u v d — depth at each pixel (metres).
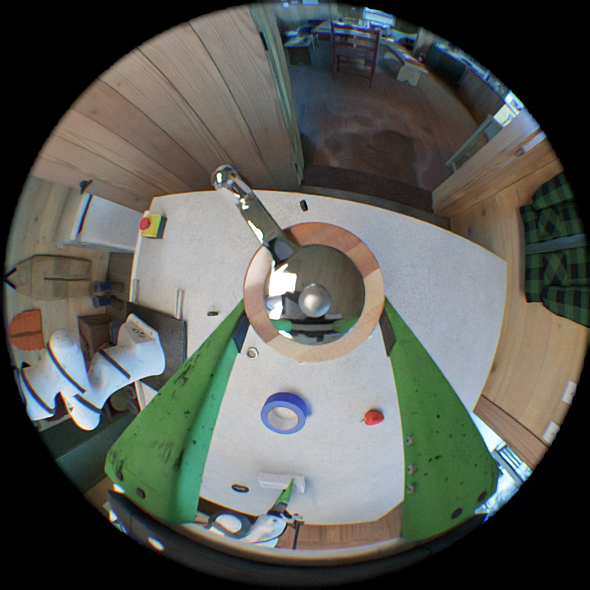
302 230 0.090
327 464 0.472
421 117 1.025
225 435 0.504
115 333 1.134
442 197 0.922
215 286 0.487
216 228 0.483
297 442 0.479
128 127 0.256
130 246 0.973
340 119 1.125
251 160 0.758
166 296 0.506
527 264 0.320
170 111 0.304
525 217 0.289
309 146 1.163
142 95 0.160
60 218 0.511
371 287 0.091
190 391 0.059
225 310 0.486
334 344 0.096
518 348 0.376
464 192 0.682
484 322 0.408
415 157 1.076
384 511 0.452
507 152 0.220
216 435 0.508
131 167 0.467
